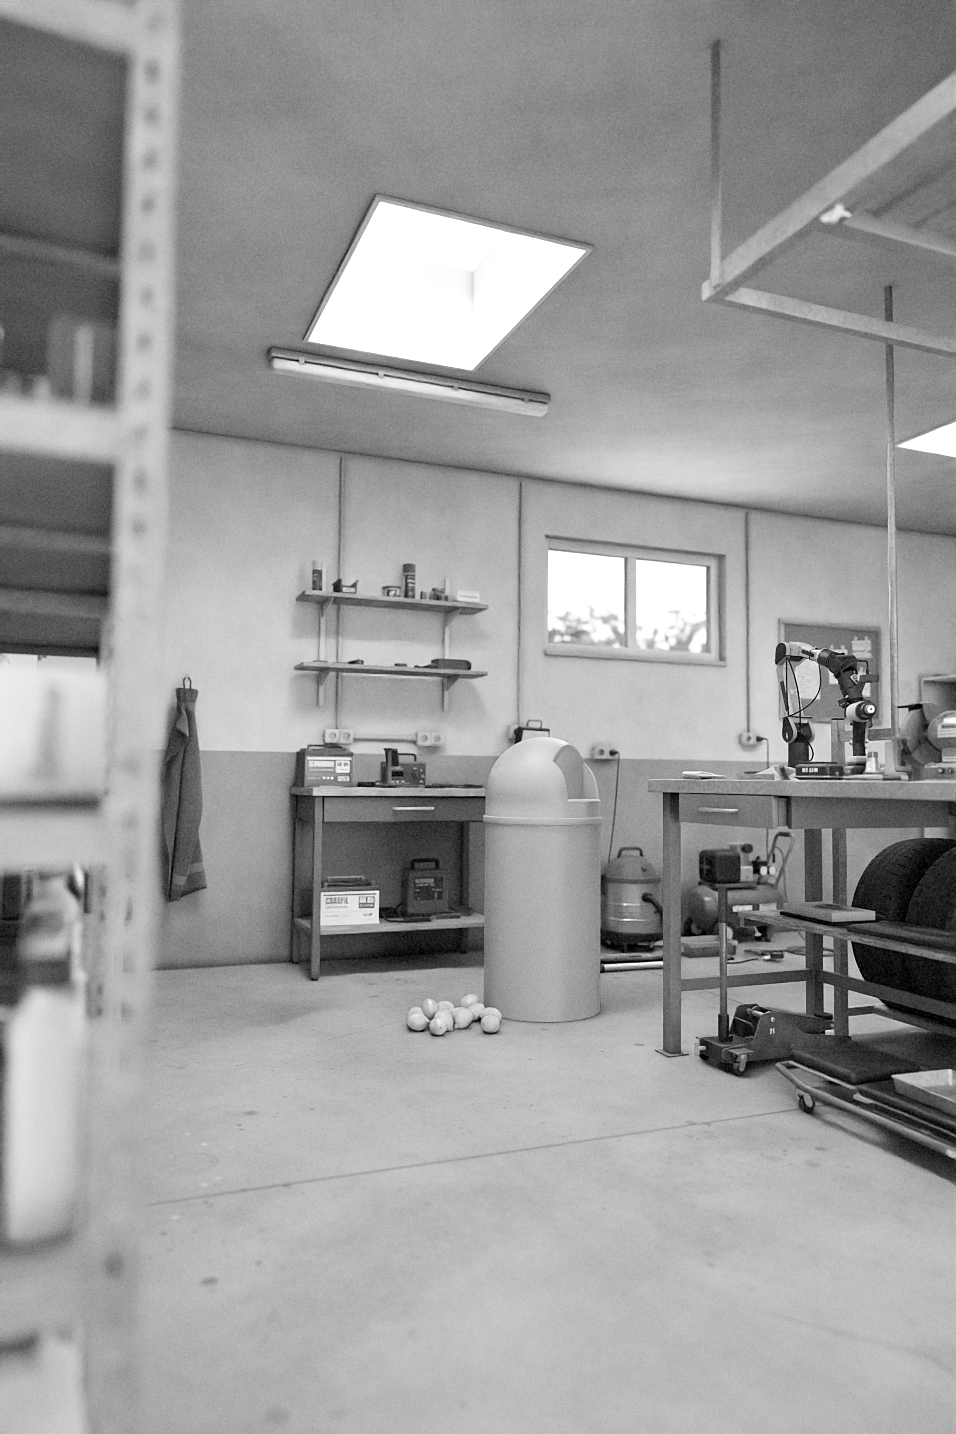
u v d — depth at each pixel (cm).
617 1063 309.5
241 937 466.5
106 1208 78.3
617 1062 310.6
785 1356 152.3
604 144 254.9
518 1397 141.5
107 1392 77.7
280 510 484.2
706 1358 151.6
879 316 347.2
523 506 532.2
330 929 434.3
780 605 596.7
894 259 309.4
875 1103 247.1
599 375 400.1
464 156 260.4
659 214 286.1
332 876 484.5
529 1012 361.8
